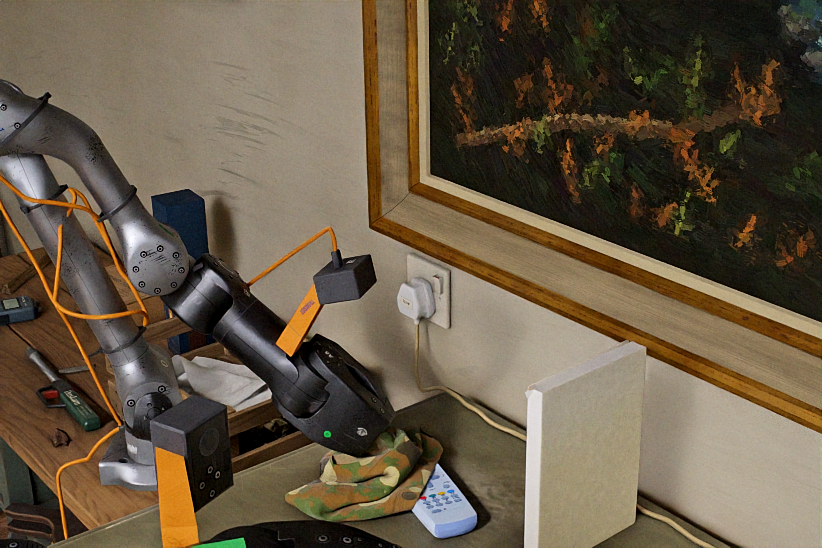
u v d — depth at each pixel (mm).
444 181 1575
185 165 2203
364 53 1588
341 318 1908
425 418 1544
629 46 1274
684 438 1382
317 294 1289
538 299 1435
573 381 1184
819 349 1158
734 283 1243
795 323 1185
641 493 1462
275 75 1881
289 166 1916
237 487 1406
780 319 1198
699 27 1196
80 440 1854
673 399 1381
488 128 1486
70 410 1915
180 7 2069
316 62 1783
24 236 3002
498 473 1423
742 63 1166
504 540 1302
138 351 1368
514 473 1423
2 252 3132
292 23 1807
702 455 1366
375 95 1601
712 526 1381
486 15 1437
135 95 2296
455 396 1582
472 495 1382
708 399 1338
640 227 1327
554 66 1369
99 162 1279
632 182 1320
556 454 1200
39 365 2058
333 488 1351
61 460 1802
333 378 1345
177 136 2199
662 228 1302
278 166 1943
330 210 1854
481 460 1450
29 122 1225
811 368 1177
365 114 1622
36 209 1276
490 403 1656
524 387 1589
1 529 2574
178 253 1322
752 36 1149
